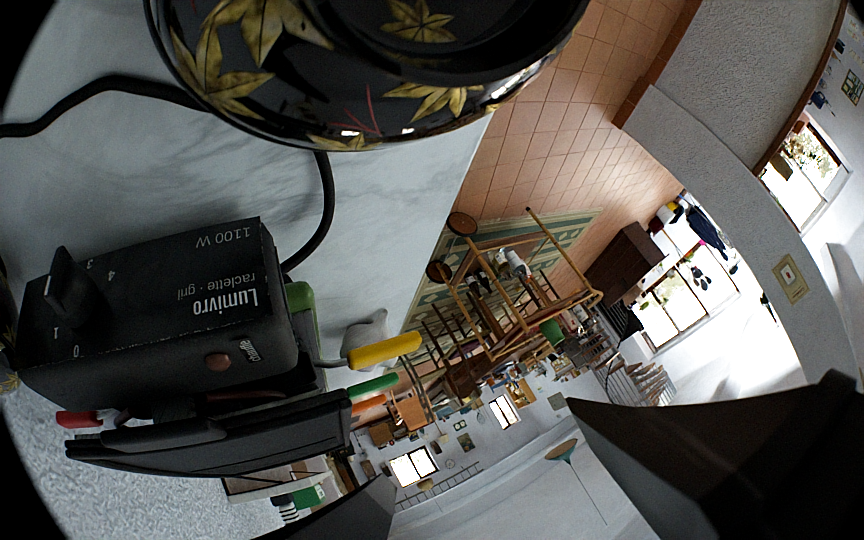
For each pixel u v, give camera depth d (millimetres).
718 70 989
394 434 7707
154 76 56
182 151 88
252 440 148
